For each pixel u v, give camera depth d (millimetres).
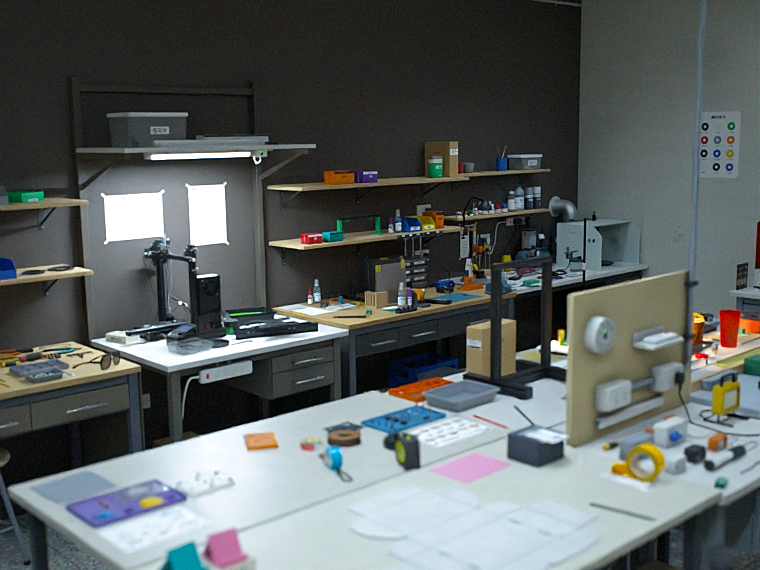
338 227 5050
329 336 4341
